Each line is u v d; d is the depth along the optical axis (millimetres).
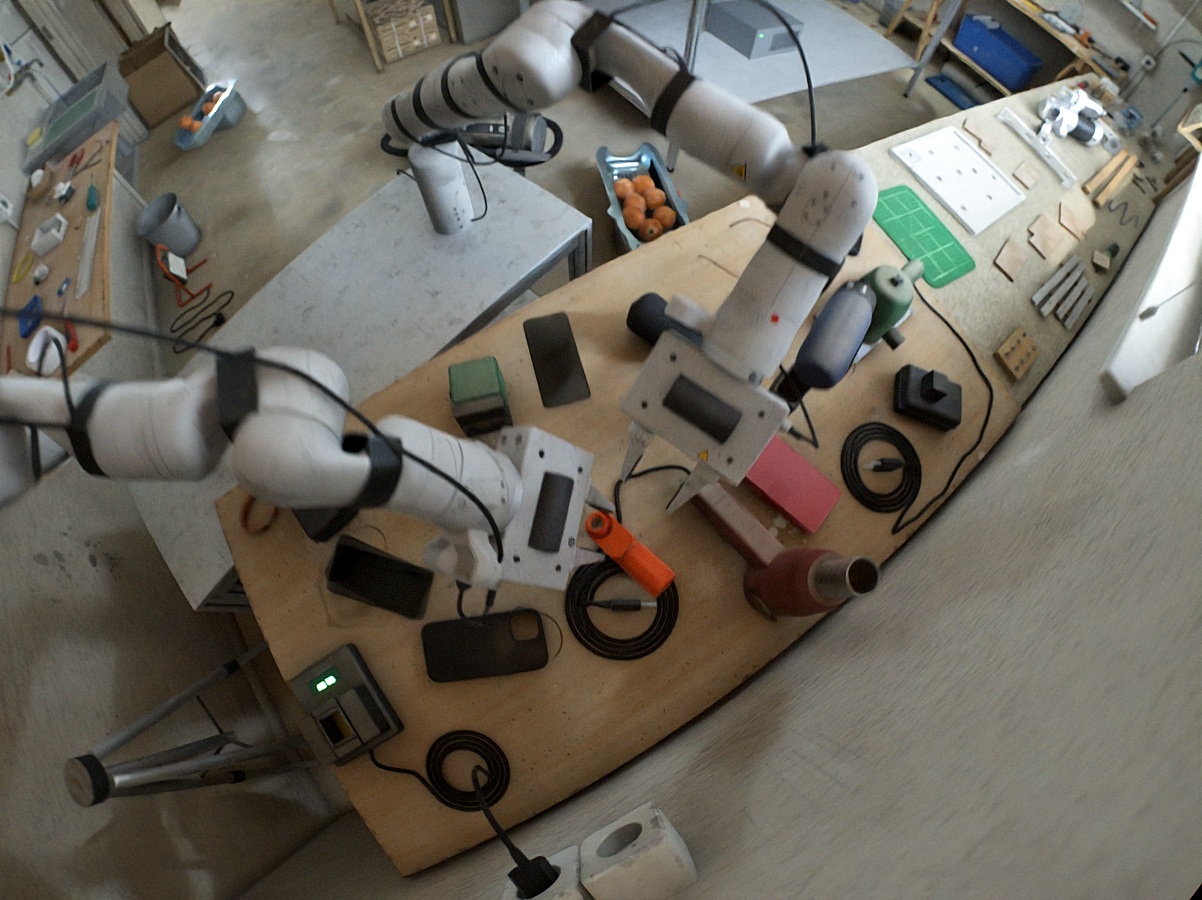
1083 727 149
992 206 843
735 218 770
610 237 1731
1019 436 606
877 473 632
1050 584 273
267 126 2038
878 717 306
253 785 914
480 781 509
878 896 154
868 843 194
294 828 930
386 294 912
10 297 769
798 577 443
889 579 550
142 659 832
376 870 549
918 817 186
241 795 853
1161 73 1180
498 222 967
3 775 348
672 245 748
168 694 848
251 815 835
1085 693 166
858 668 403
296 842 898
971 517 512
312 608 572
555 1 362
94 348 715
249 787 896
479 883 392
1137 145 1081
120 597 866
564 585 443
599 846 294
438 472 312
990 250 802
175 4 3058
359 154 1913
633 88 402
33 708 482
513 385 670
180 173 1964
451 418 655
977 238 810
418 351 871
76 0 1341
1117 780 108
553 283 1664
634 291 719
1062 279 791
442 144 744
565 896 247
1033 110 1033
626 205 1577
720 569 594
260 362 266
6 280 787
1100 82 1169
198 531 759
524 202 985
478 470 362
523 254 939
